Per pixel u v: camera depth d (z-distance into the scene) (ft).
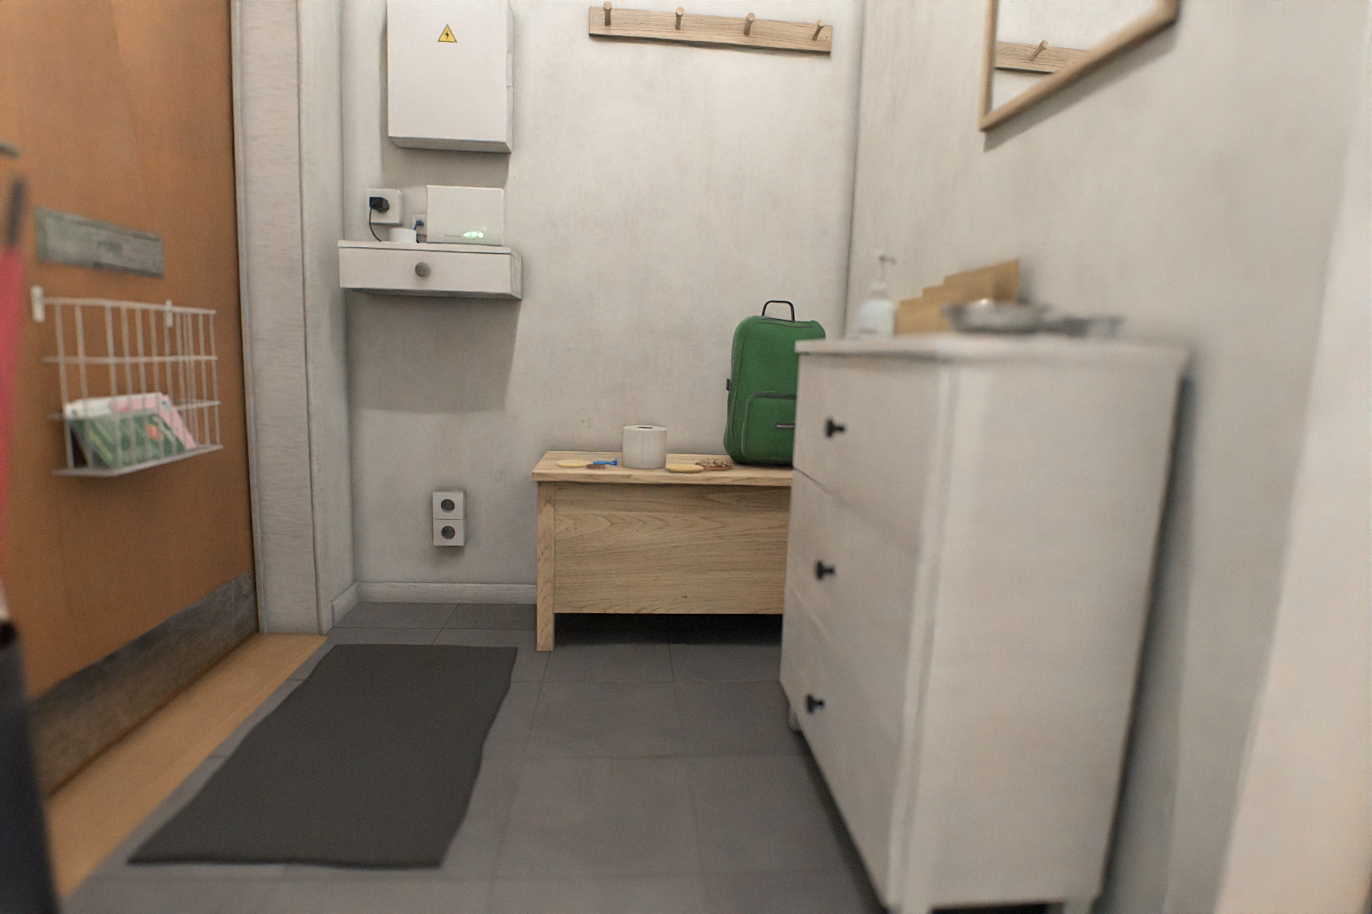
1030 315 2.555
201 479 4.818
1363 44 1.865
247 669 5.019
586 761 4.146
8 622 2.057
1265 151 2.178
